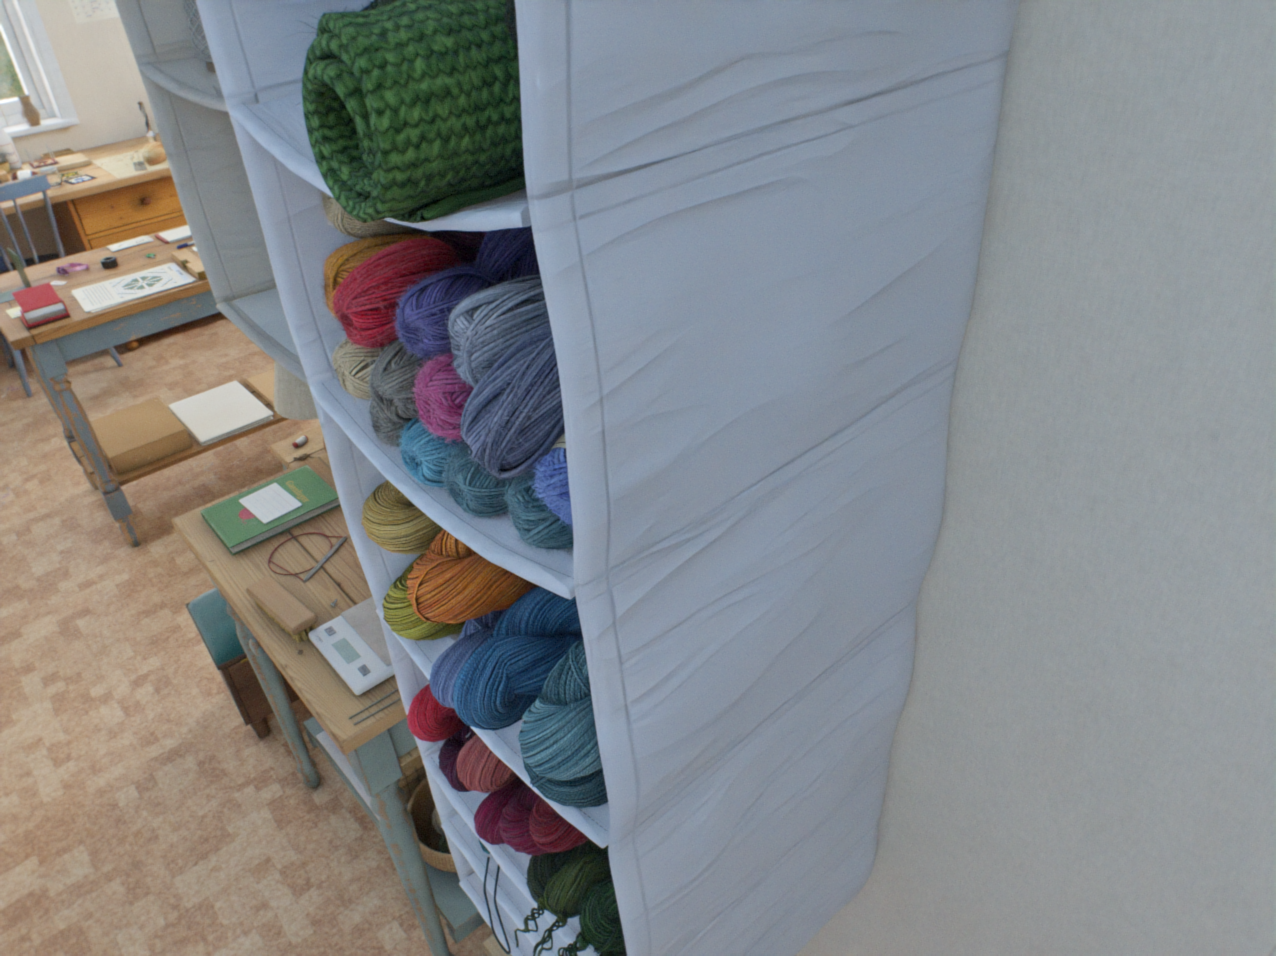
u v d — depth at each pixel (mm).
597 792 678
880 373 639
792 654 712
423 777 1804
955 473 791
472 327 542
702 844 743
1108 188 594
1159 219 578
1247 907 741
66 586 2721
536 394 500
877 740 930
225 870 1906
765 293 512
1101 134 583
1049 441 707
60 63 4018
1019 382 705
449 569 744
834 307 553
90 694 2347
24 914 1842
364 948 1751
